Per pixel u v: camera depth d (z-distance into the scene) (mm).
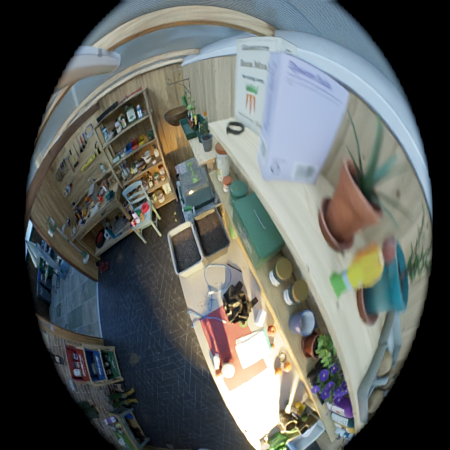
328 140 172
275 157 214
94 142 1026
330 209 179
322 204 202
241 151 301
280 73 111
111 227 2027
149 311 1609
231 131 335
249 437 355
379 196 82
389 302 56
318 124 155
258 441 330
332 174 253
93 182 1266
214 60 515
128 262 1943
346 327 120
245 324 816
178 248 974
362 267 95
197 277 983
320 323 421
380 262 66
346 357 95
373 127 95
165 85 1289
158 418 753
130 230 2059
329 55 107
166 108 1556
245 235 561
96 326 1240
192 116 967
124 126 1171
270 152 207
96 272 1695
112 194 1412
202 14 111
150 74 1035
